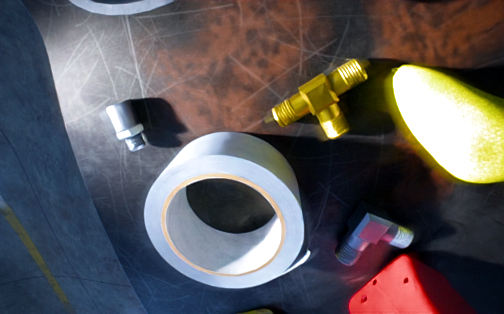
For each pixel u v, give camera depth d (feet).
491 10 0.515
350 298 0.854
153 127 0.691
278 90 0.625
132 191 0.773
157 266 0.878
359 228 0.662
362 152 0.661
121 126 0.632
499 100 0.435
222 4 0.568
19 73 3.795
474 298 0.811
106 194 0.788
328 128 0.594
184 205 0.735
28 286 5.852
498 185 0.655
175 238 0.651
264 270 0.638
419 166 0.659
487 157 0.425
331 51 0.583
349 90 0.610
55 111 3.983
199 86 0.640
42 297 5.988
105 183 0.773
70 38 0.621
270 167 0.559
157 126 0.689
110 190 0.780
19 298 6.004
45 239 5.190
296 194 0.593
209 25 0.587
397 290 0.665
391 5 0.529
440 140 0.475
